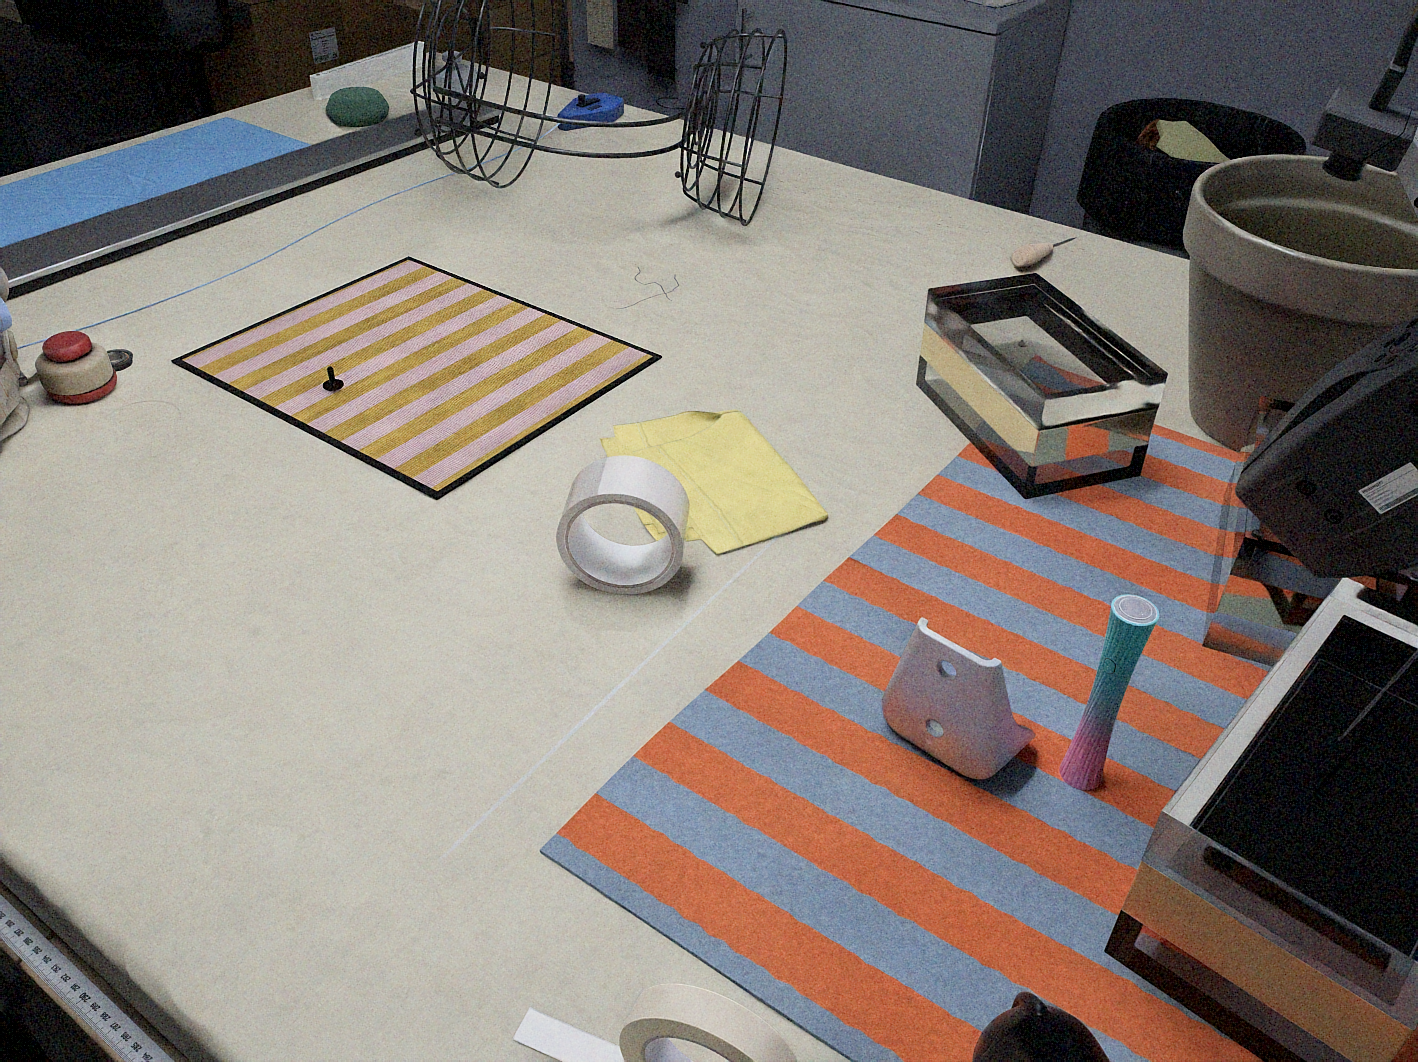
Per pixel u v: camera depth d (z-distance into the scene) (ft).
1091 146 8.394
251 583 2.879
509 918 2.158
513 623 2.795
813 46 9.108
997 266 4.465
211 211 4.485
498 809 2.355
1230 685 2.688
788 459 3.381
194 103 13.408
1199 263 3.222
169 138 5.249
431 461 3.301
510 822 2.331
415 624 2.782
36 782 2.373
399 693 2.602
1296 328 3.081
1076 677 2.693
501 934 2.131
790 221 4.748
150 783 2.381
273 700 2.573
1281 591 2.619
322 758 2.447
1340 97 1.618
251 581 2.885
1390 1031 1.756
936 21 8.410
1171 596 2.932
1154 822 2.369
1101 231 8.467
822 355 3.875
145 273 4.199
